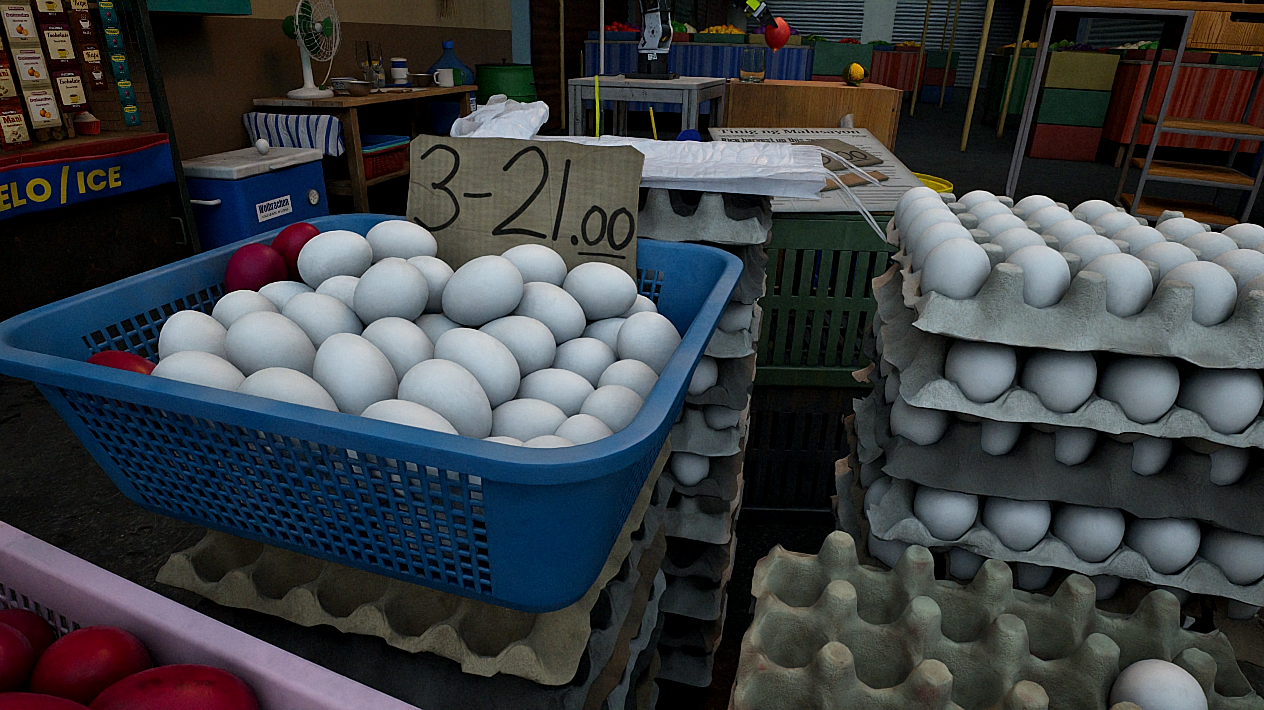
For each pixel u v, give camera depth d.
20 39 1.598
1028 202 0.582
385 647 0.433
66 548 1.020
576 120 2.033
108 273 1.896
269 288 0.500
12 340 0.381
